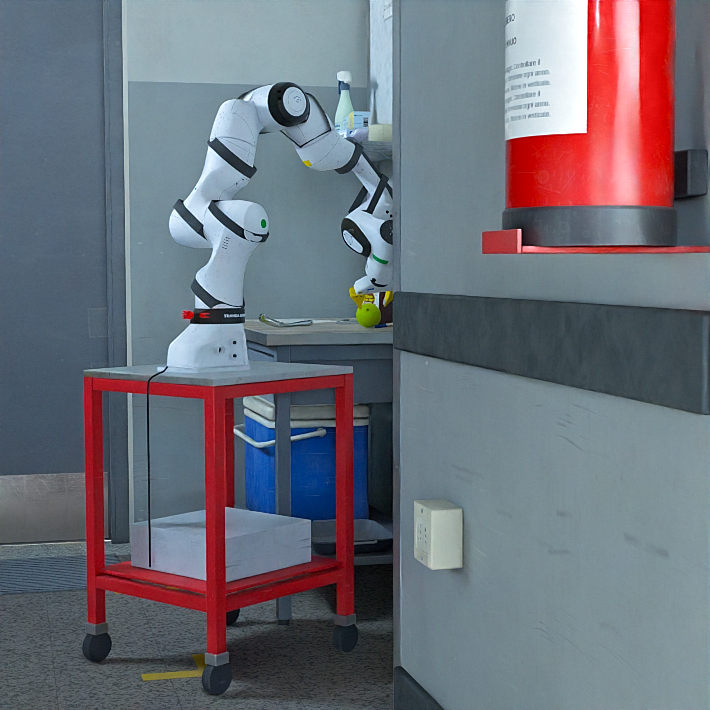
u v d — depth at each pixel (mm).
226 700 2966
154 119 4406
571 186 1157
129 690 3038
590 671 1485
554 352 1524
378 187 3501
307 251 4550
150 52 4390
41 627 3572
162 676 3139
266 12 4469
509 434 1713
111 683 3090
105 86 4539
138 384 3101
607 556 1437
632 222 1156
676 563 1287
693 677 1259
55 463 4601
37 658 3289
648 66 1156
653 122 1163
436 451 2010
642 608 1359
